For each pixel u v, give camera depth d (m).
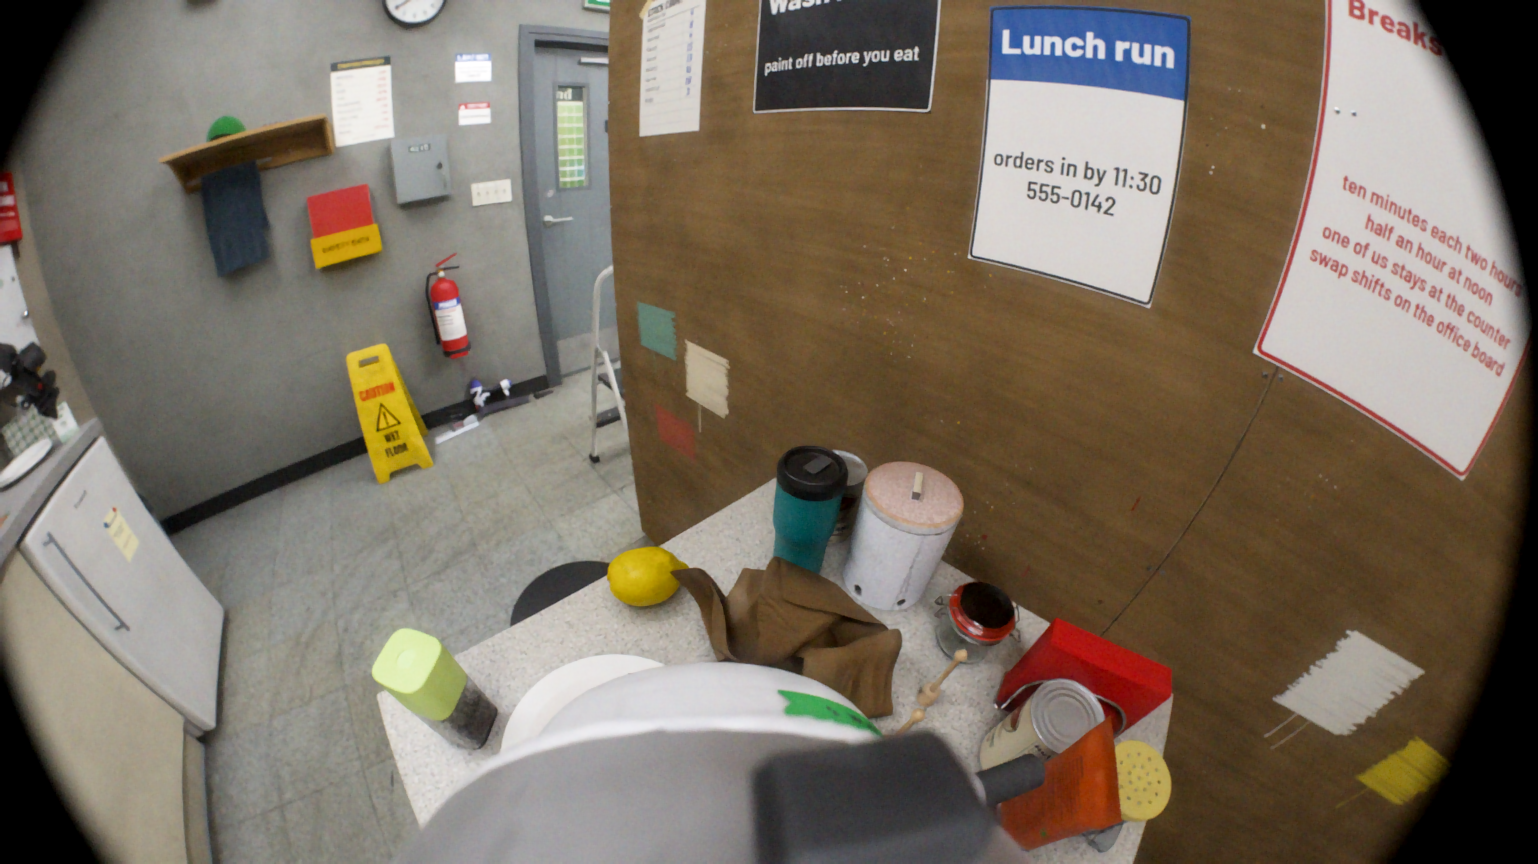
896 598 0.496
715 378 0.898
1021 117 0.344
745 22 0.526
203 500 1.199
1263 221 0.208
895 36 0.394
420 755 0.297
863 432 0.661
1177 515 0.345
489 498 1.676
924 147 0.437
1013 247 0.409
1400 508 0.135
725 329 0.822
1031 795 0.226
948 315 0.498
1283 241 0.199
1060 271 0.380
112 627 0.321
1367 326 0.150
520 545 1.475
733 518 0.652
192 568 0.974
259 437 1.391
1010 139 0.363
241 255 1.039
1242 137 0.194
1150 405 0.348
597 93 2.008
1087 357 0.388
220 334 1.119
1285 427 0.237
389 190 1.485
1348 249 0.148
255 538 1.225
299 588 1.097
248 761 0.537
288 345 1.394
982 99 0.364
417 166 1.477
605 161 2.248
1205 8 0.160
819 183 0.561
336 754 0.681
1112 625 0.429
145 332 0.816
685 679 0.072
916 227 0.486
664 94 0.712
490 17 1.379
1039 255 0.391
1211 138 0.217
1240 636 0.291
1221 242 0.247
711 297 0.821
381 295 1.661
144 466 0.913
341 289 1.504
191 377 1.051
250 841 0.364
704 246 0.785
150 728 0.311
